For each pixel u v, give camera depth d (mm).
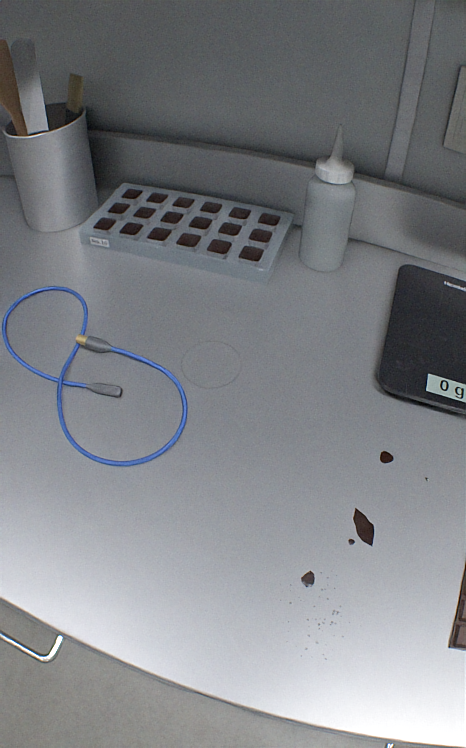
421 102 538
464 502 450
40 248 677
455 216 610
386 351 546
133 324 585
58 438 485
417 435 499
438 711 320
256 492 457
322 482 465
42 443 480
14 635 1055
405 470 473
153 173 728
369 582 402
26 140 578
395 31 478
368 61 522
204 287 627
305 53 541
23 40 461
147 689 1004
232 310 603
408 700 330
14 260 660
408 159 606
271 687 342
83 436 488
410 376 525
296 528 435
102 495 449
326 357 561
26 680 980
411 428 504
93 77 653
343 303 617
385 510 446
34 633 1067
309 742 923
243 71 587
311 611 386
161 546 420
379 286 640
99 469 466
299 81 575
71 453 475
